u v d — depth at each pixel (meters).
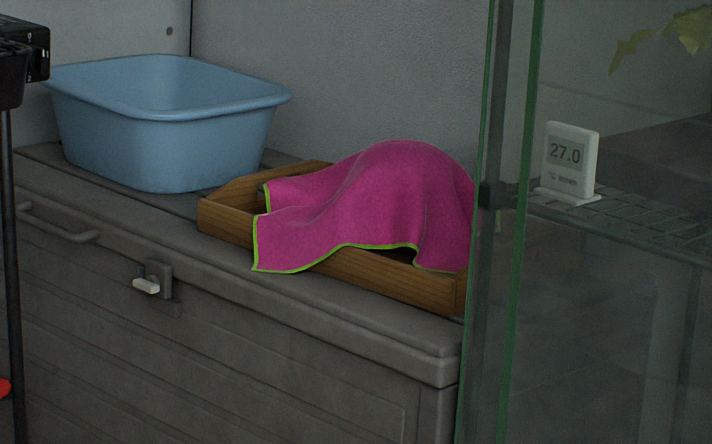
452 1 2.471
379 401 2.012
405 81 2.565
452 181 2.203
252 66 2.800
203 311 2.220
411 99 2.563
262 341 2.148
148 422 2.350
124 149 2.419
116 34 2.778
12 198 2.236
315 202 2.236
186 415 2.281
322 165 2.423
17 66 2.173
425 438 1.967
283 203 2.232
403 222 2.134
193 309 2.235
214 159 2.444
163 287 2.232
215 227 2.249
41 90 2.698
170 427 2.316
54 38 2.691
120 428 2.395
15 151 2.611
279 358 2.125
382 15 2.574
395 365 1.969
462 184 2.219
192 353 2.253
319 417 2.097
